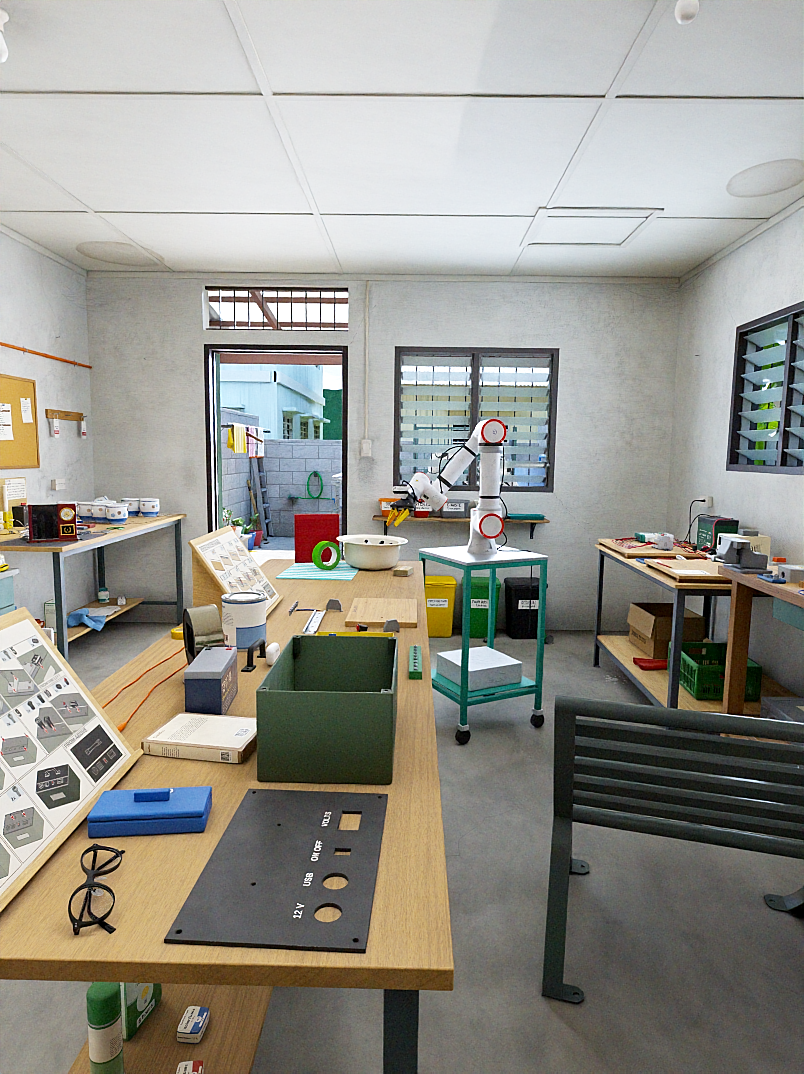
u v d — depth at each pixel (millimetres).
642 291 4823
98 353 4936
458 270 4697
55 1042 1517
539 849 2285
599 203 3406
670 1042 1541
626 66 2190
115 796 883
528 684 3269
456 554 3208
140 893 737
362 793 950
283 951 655
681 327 4797
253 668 1491
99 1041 1170
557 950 1688
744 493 3845
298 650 1252
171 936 666
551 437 4962
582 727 1610
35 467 4240
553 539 5056
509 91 2365
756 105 2435
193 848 822
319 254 4363
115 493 5064
